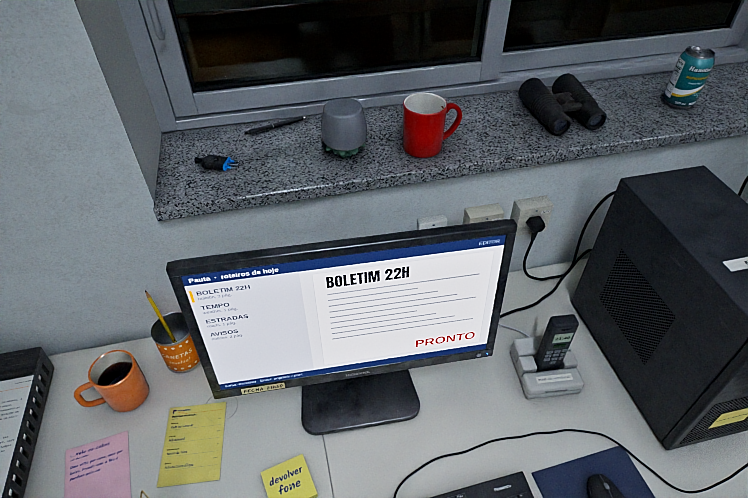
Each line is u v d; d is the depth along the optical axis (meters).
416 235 0.767
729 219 0.847
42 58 0.709
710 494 0.881
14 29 0.677
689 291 0.806
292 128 1.068
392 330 0.885
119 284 1.018
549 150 1.010
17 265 0.933
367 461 0.922
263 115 1.081
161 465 0.917
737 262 0.778
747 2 1.205
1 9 0.659
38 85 0.731
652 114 1.102
